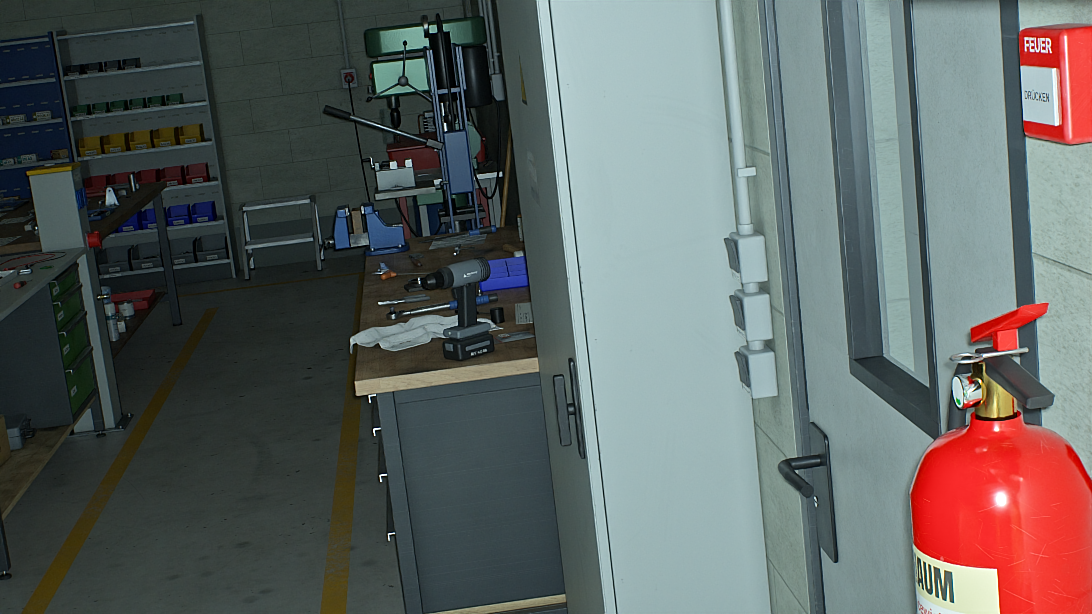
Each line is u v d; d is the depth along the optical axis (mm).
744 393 2784
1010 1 1400
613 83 2664
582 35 2645
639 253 2721
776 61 2336
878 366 2068
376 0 11689
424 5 11729
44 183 7224
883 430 2026
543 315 3404
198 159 11767
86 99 11611
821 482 2376
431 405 4104
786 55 2276
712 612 2853
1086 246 1308
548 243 3025
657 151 2692
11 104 11567
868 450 2111
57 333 6688
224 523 5858
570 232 2705
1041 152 1375
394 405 4048
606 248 2714
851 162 2067
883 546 2098
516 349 4134
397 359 4178
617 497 2797
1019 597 1246
